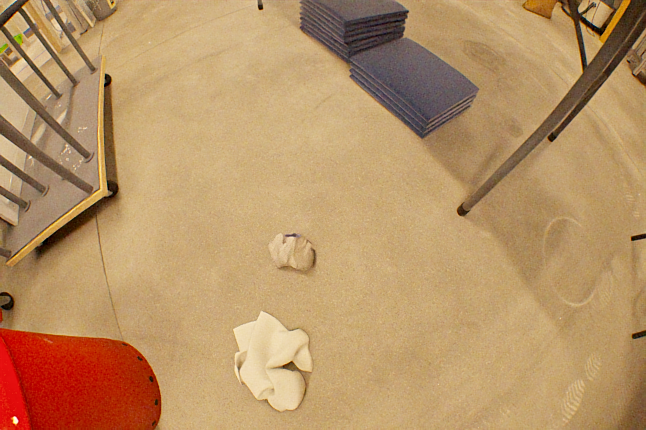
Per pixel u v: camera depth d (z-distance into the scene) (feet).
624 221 2.007
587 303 1.723
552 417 1.346
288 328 1.912
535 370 1.572
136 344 1.863
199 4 4.323
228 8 4.061
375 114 2.709
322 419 1.613
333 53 3.197
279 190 2.388
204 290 2.052
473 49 3.272
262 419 1.625
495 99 2.803
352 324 1.901
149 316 1.966
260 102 2.863
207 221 2.301
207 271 2.117
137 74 3.394
